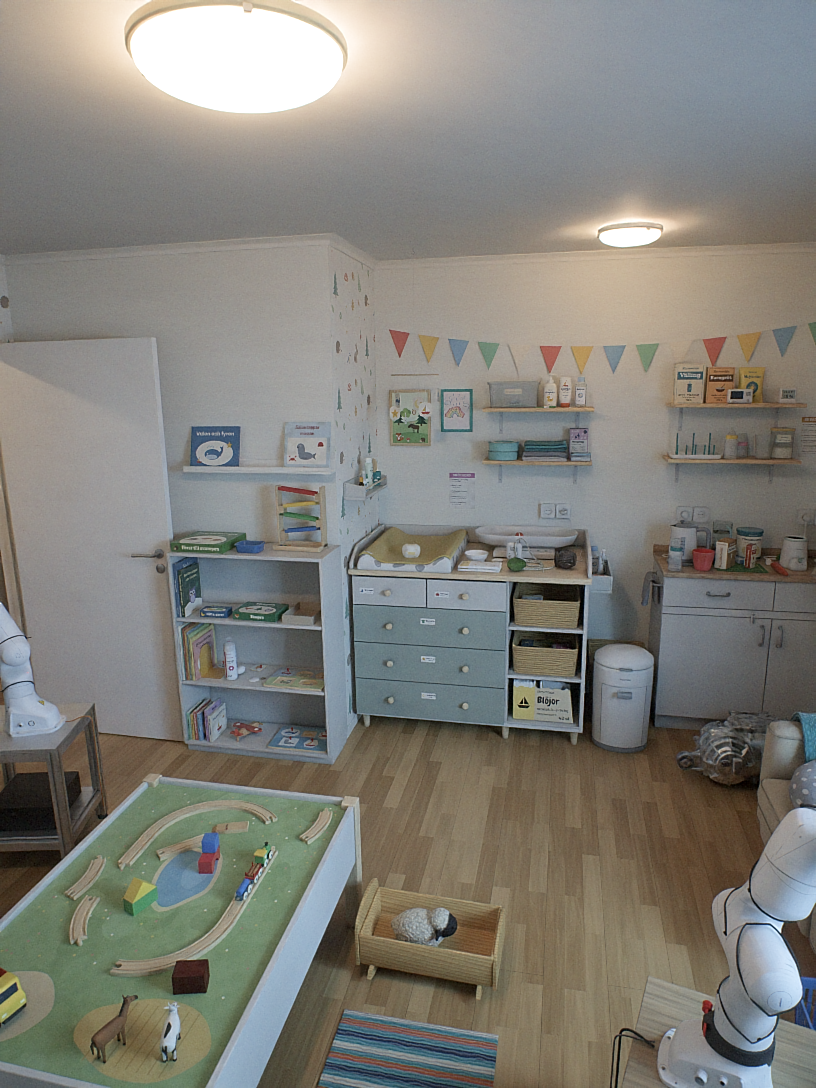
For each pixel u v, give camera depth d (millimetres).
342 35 1313
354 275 3615
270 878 2011
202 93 1374
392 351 4039
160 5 1175
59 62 1408
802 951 2286
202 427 3509
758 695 3589
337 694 3514
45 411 3452
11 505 3611
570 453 3878
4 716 2858
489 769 3419
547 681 3700
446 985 2190
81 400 3398
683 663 3634
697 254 3596
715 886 2597
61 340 3577
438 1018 2074
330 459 3418
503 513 4110
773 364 3645
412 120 1781
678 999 1623
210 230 3042
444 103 1671
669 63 1460
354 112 1720
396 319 3995
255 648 3703
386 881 2659
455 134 1888
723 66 1474
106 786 3309
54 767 2617
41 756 2607
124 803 2348
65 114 1686
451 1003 2125
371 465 3753
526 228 3105
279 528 3439
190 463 3521
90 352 3333
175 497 3635
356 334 3685
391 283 3957
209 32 1192
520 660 3578
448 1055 1950
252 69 1281
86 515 3531
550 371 3871
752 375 3579
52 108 1646
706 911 2474
